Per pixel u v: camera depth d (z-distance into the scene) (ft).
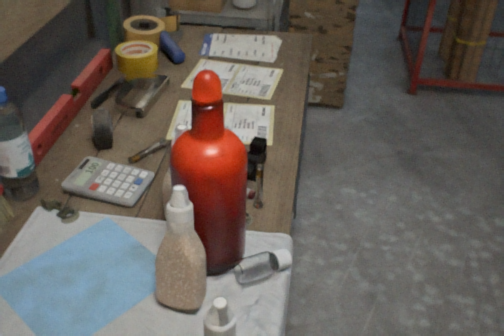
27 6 3.318
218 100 2.308
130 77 4.358
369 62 10.854
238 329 2.533
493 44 11.654
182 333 2.511
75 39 4.738
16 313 2.585
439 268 6.422
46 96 4.322
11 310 2.601
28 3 3.326
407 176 7.854
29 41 3.980
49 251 2.910
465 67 9.943
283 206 3.247
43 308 2.605
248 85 4.452
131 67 4.518
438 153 8.334
